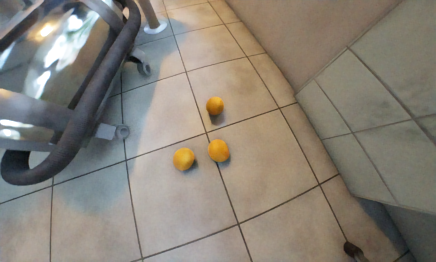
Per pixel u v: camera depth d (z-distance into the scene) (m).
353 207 0.286
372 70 0.187
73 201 0.291
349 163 0.279
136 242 0.264
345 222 0.275
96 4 0.223
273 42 0.414
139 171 0.321
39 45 0.159
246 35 0.511
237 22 0.546
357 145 0.250
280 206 0.292
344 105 0.253
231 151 0.340
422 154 0.158
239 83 0.417
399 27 0.143
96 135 0.257
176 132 0.358
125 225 0.276
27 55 0.149
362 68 0.200
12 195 0.290
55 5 0.178
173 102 0.392
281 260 0.252
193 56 0.463
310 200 0.295
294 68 0.371
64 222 0.273
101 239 0.263
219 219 0.284
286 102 0.393
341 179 0.311
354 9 0.188
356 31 0.197
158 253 0.257
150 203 0.294
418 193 0.171
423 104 0.145
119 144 0.346
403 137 0.174
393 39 0.152
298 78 0.370
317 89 0.306
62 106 0.183
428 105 0.141
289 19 0.319
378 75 0.182
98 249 0.256
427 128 0.147
